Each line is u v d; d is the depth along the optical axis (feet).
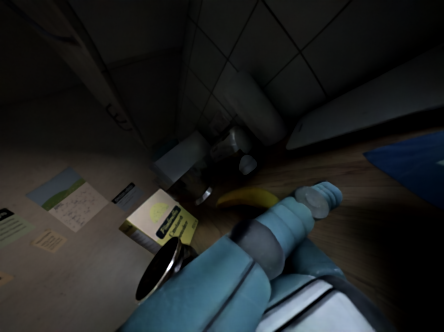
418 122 0.272
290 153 0.713
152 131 2.402
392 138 0.294
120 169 2.744
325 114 0.629
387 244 0.177
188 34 1.050
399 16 0.412
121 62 0.875
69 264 1.941
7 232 1.682
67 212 2.082
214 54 1.069
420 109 0.252
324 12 0.498
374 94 0.417
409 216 0.180
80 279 1.969
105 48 0.706
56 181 2.077
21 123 1.957
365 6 0.432
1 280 1.603
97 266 2.147
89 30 0.579
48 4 0.512
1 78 1.721
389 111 0.311
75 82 2.452
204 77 1.357
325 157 0.470
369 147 0.337
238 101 0.933
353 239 0.221
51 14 0.583
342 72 0.619
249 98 0.884
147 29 0.803
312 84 0.778
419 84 0.302
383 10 0.419
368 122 0.349
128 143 2.931
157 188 3.082
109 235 2.380
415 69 0.355
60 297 1.804
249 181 0.839
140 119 1.762
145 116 1.803
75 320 1.834
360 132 0.408
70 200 2.144
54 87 2.209
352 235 0.227
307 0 0.503
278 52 0.765
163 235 0.651
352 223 0.243
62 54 1.378
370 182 0.270
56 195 2.040
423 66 0.342
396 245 0.170
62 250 1.935
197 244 0.683
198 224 0.895
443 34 0.400
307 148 0.617
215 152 1.469
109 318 2.038
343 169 0.364
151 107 1.737
